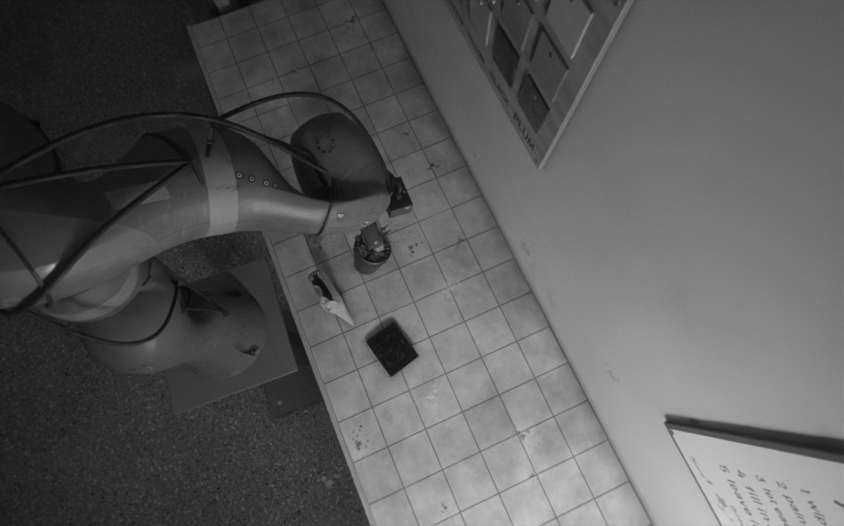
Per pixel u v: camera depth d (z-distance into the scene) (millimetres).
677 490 799
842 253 345
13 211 381
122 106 2319
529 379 1074
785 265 398
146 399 1941
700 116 419
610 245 671
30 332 2022
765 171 379
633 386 796
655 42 434
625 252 640
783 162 360
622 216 610
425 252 1159
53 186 412
